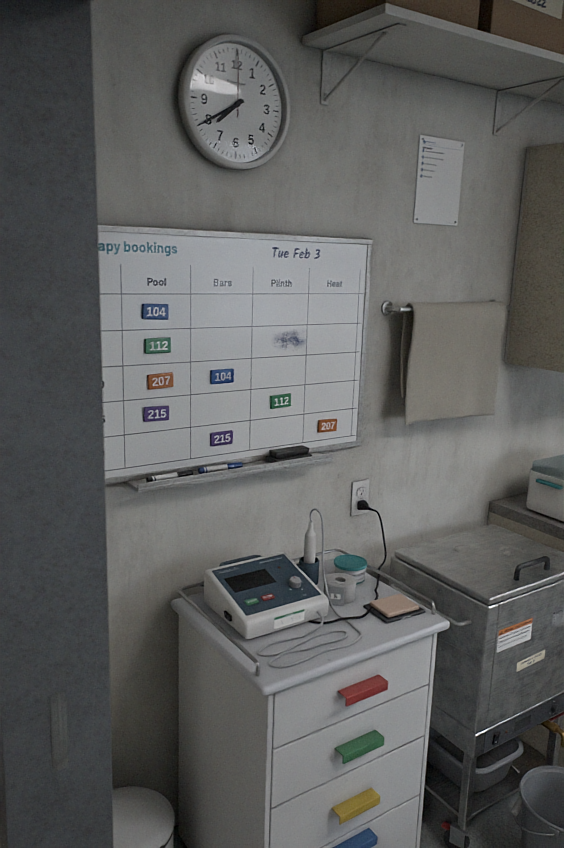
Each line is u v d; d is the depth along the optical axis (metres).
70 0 0.948
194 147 1.729
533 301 2.410
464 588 2.034
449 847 2.202
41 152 0.966
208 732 1.833
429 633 1.793
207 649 1.789
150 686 1.978
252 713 1.624
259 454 2.003
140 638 1.928
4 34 0.913
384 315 2.180
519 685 2.128
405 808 1.918
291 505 2.128
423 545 2.311
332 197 1.984
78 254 1.020
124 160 1.641
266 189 1.862
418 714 1.867
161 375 1.775
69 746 1.176
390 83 2.015
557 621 2.173
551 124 2.423
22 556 1.065
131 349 1.726
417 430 2.365
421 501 2.448
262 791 1.621
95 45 1.556
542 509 2.509
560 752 2.509
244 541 2.057
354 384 2.147
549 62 1.926
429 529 2.501
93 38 1.551
